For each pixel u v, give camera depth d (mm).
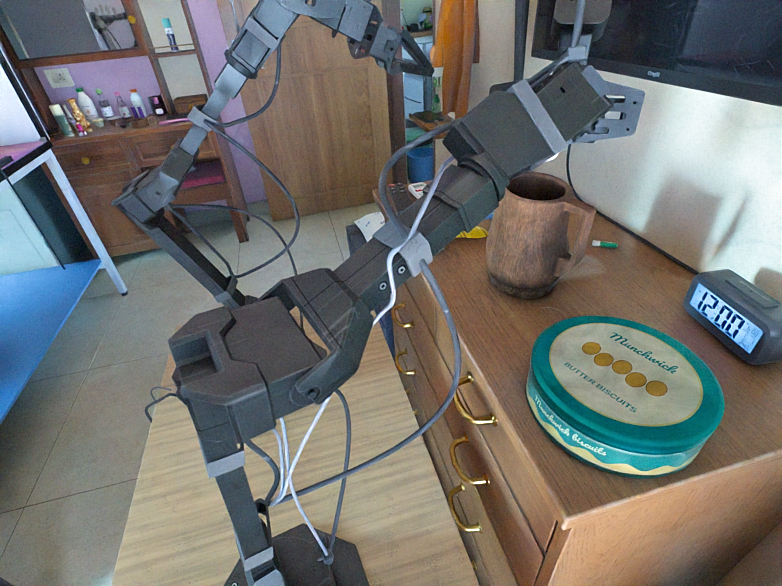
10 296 1865
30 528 1228
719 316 564
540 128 309
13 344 1583
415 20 4503
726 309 552
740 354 537
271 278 2239
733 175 627
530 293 666
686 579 709
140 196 553
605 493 416
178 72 2320
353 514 606
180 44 2251
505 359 573
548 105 312
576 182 984
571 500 413
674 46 594
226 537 593
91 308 2135
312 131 2543
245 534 344
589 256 765
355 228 1914
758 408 481
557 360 479
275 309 310
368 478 649
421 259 292
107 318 2054
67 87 2256
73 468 1381
